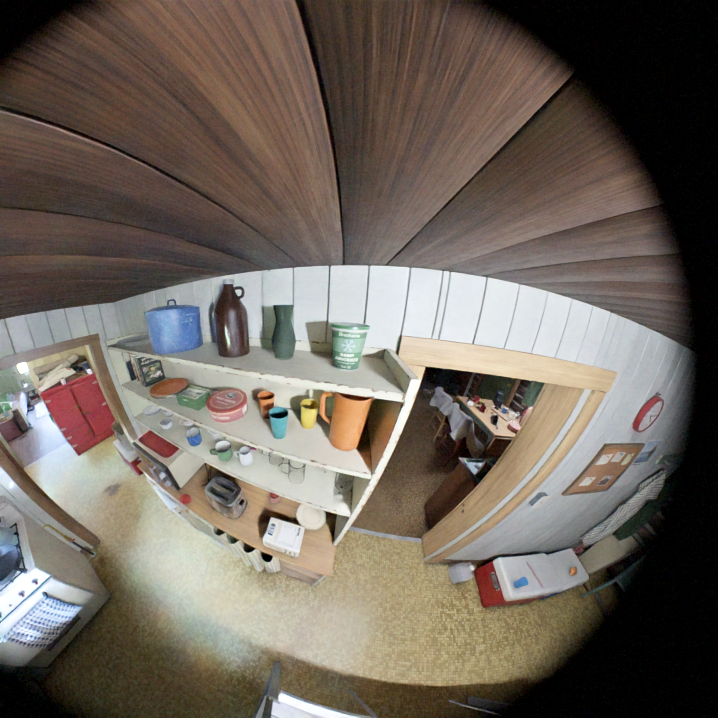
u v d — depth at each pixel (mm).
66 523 700
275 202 176
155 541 1100
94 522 1065
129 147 63
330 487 659
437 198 120
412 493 1549
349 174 117
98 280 404
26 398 2604
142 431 1147
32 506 512
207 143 80
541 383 1352
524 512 430
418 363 493
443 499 1121
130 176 90
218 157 96
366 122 60
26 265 148
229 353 557
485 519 561
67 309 830
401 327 512
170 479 896
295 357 569
